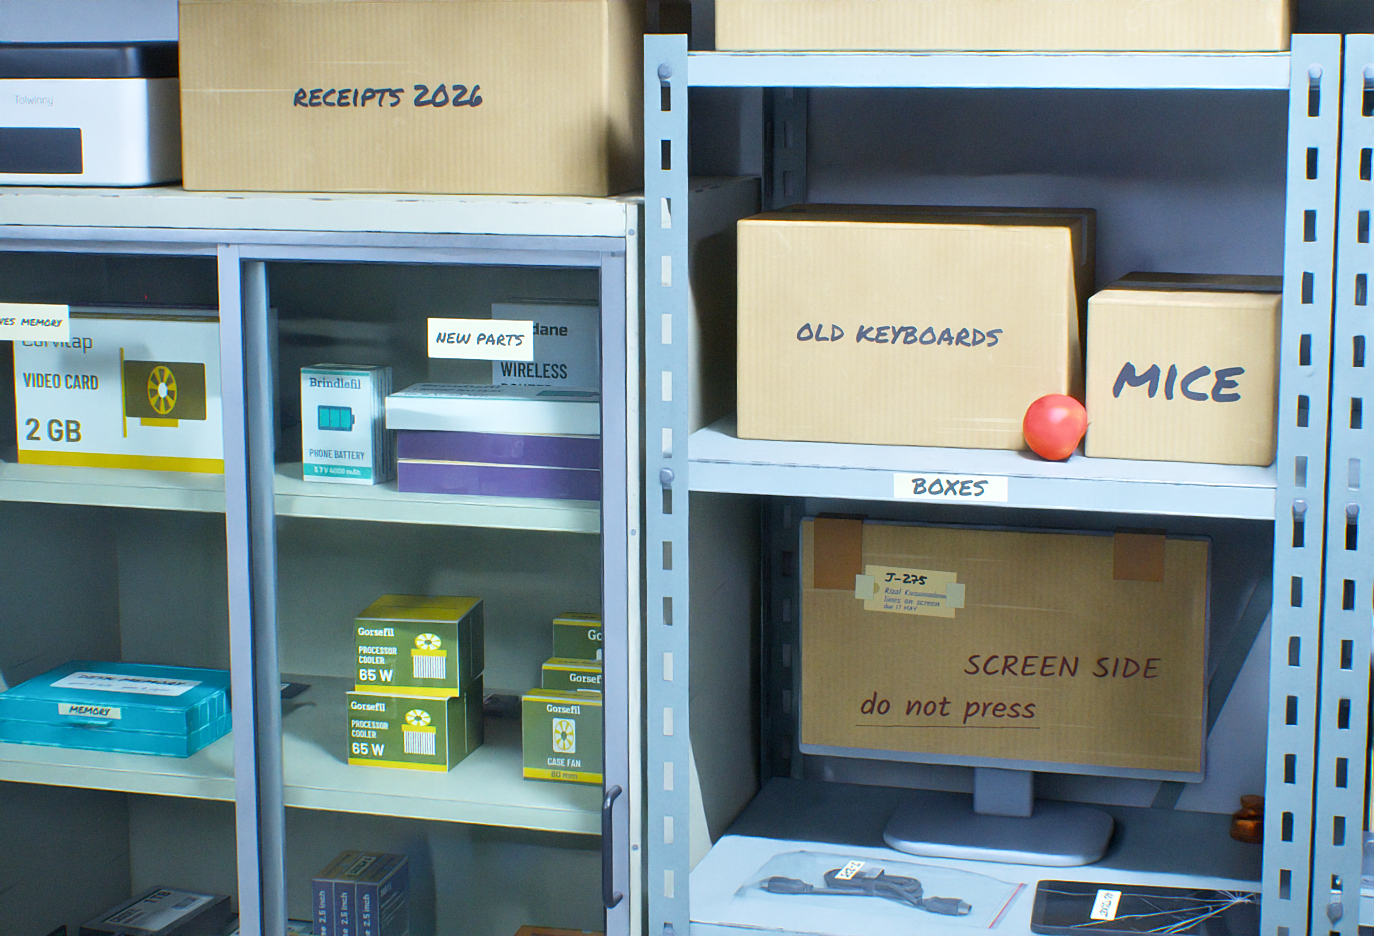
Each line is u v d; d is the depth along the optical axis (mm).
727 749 2499
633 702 2198
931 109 2489
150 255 2287
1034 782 2454
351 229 2203
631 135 2284
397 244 2193
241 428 2270
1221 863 2351
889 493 2095
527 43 2209
